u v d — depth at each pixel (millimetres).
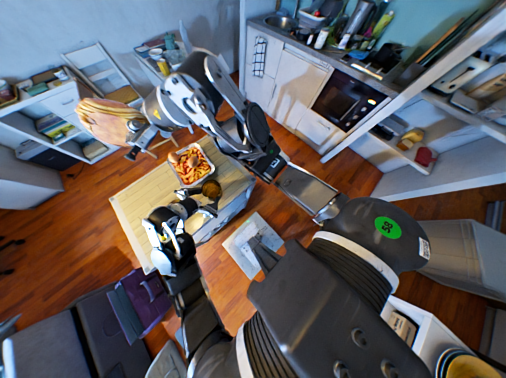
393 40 922
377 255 131
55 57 1011
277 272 181
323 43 949
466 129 914
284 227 1290
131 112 190
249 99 2017
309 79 1143
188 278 256
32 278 1053
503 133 666
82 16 963
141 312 789
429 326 366
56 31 933
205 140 600
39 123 1130
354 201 171
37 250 1140
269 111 1793
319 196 195
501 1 573
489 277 783
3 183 988
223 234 1252
